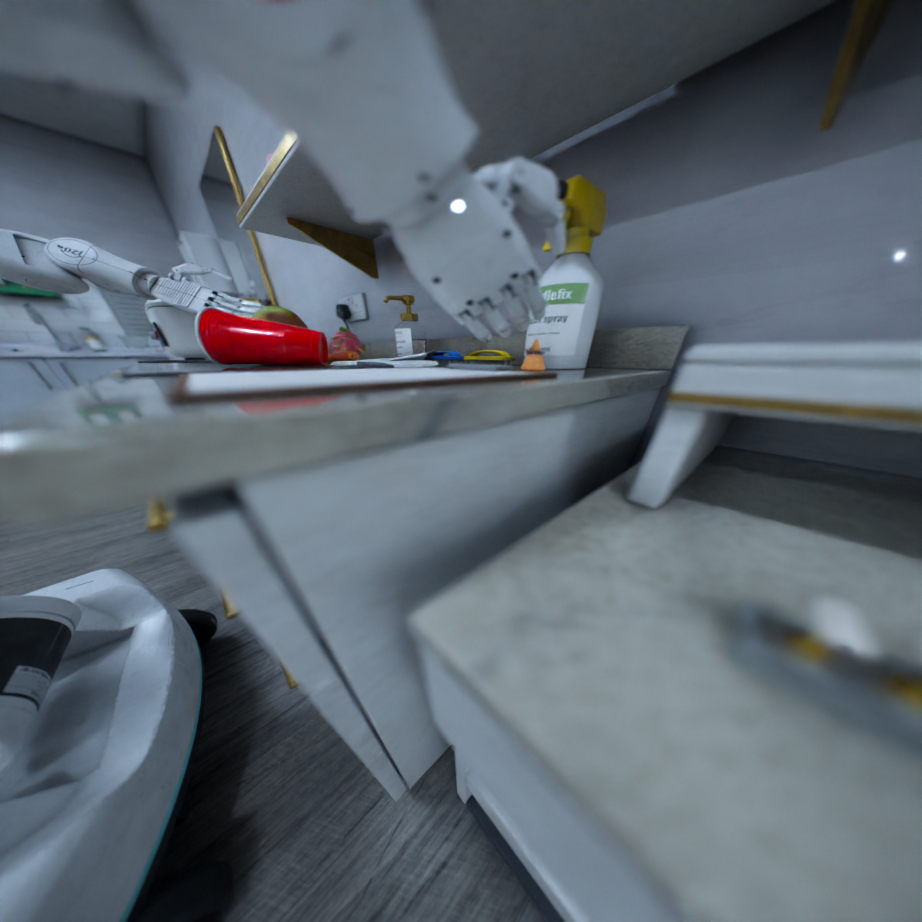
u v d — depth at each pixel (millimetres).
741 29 225
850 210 245
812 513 197
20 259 466
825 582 137
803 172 253
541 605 124
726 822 67
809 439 292
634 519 190
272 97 97
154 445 73
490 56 246
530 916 341
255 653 640
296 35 85
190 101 1024
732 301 314
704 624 116
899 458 258
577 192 271
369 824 408
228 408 95
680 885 59
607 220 360
